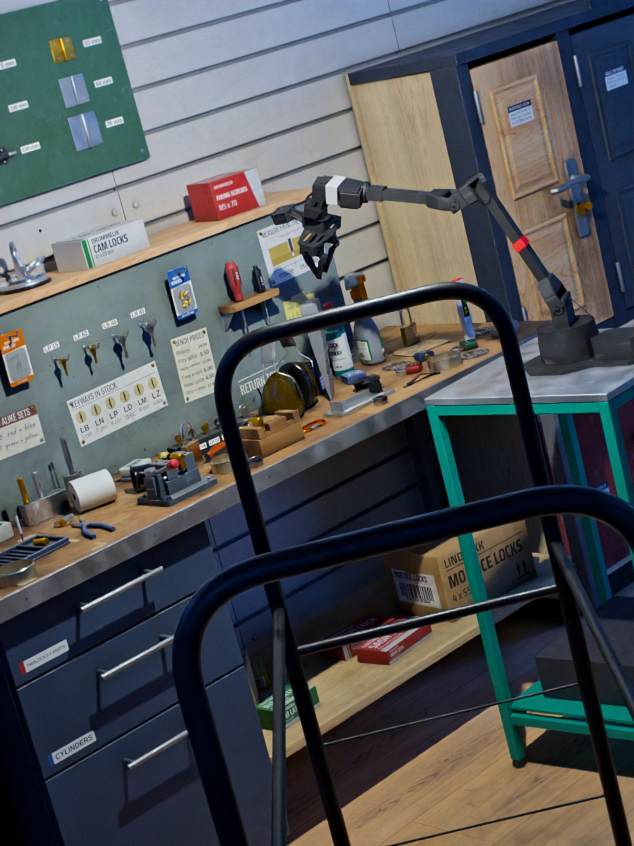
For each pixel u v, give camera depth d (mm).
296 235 4273
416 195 3791
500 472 4723
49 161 4013
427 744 4276
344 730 4472
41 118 3997
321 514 4608
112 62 4121
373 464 4728
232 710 3684
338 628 4438
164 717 3567
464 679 4589
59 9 4023
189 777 3613
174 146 4267
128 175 4180
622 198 4780
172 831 3587
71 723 3419
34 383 3794
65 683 3408
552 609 4793
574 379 3678
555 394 3603
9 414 3753
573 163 4633
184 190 4290
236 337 4159
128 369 3956
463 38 4812
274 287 4233
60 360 3799
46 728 3382
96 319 3896
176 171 4273
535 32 4524
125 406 3951
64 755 3410
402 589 4393
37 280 3842
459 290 2901
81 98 4064
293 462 3735
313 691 3988
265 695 4142
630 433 4836
